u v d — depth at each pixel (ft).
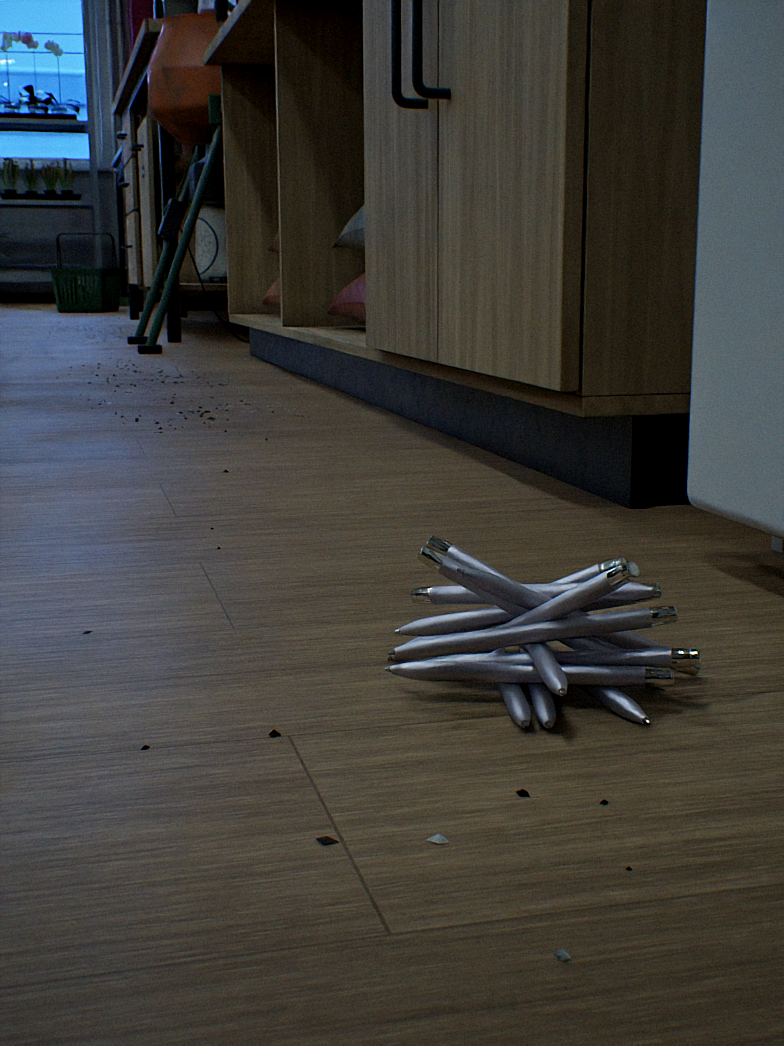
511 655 2.097
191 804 1.671
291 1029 1.176
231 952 1.308
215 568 3.000
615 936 1.336
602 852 1.527
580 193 3.481
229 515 3.654
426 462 4.650
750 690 2.112
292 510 3.726
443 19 4.419
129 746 1.876
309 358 8.296
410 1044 1.152
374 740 1.894
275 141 10.550
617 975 1.263
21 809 1.660
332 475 4.364
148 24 12.124
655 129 3.493
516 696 1.989
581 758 1.820
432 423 5.632
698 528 3.435
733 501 2.779
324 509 3.739
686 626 2.492
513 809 1.649
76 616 2.588
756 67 2.608
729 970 1.272
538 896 1.421
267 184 10.595
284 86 7.979
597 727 1.943
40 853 1.534
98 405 6.707
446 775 1.761
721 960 1.290
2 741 1.901
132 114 16.612
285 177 8.078
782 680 2.163
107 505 3.821
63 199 28.135
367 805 1.664
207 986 1.247
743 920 1.369
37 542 3.301
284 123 8.018
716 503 2.852
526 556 3.109
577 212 3.488
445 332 4.580
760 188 2.613
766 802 1.669
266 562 3.059
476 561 2.291
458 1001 1.219
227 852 1.532
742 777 1.751
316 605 2.662
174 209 12.209
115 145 30.536
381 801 1.676
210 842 1.559
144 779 1.754
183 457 4.807
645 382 3.618
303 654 2.321
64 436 5.440
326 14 7.965
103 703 2.064
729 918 1.373
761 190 2.610
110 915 1.385
